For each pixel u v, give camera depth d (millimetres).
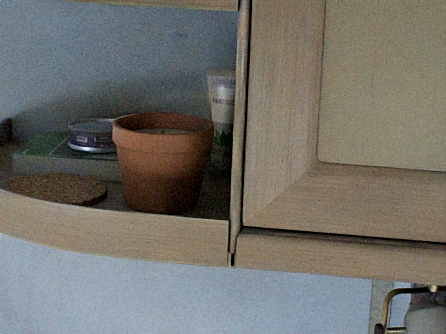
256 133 857
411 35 828
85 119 1141
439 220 851
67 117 1194
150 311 1235
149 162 949
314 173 859
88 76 1179
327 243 869
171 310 1231
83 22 1165
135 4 846
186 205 975
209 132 964
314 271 875
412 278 864
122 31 1161
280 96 846
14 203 926
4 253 1245
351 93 846
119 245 896
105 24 1162
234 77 1082
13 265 1247
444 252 857
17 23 1176
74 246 906
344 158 859
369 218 859
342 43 837
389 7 825
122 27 1160
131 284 1231
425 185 847
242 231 883
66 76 1183
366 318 1199
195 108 1170
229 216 974
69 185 1025
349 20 832
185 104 1170
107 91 1180
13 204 927
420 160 850
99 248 900
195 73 1161
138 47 1163
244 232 882
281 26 833
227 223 878
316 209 864
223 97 1084
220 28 1145
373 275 868
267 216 872
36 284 1249
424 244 865
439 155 847
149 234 889
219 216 973
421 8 822
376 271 865
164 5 843
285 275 1201
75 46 1173
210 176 1099
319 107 852
